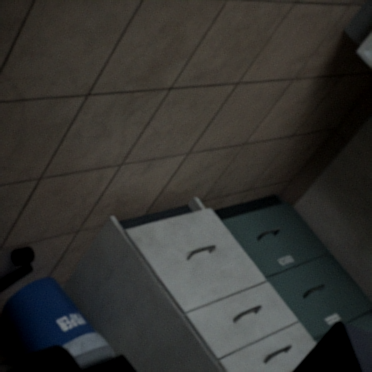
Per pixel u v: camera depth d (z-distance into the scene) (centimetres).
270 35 231.4
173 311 247.3
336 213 330.8
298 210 342.9
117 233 259.0
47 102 190.4
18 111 186.1
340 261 332.8
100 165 229.9
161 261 254.8
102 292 268.0
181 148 253.4
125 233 256.8
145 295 254.5
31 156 204.3
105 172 235.0
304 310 295.2
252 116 267.2
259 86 252.8
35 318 256.2
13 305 260.6
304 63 259.8
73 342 251.5
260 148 293.1
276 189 339.2
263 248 308.7
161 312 250.9
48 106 191.9
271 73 250.9
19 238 234.4
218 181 293.2
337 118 317.5
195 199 290.2
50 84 185.6
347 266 330.9
